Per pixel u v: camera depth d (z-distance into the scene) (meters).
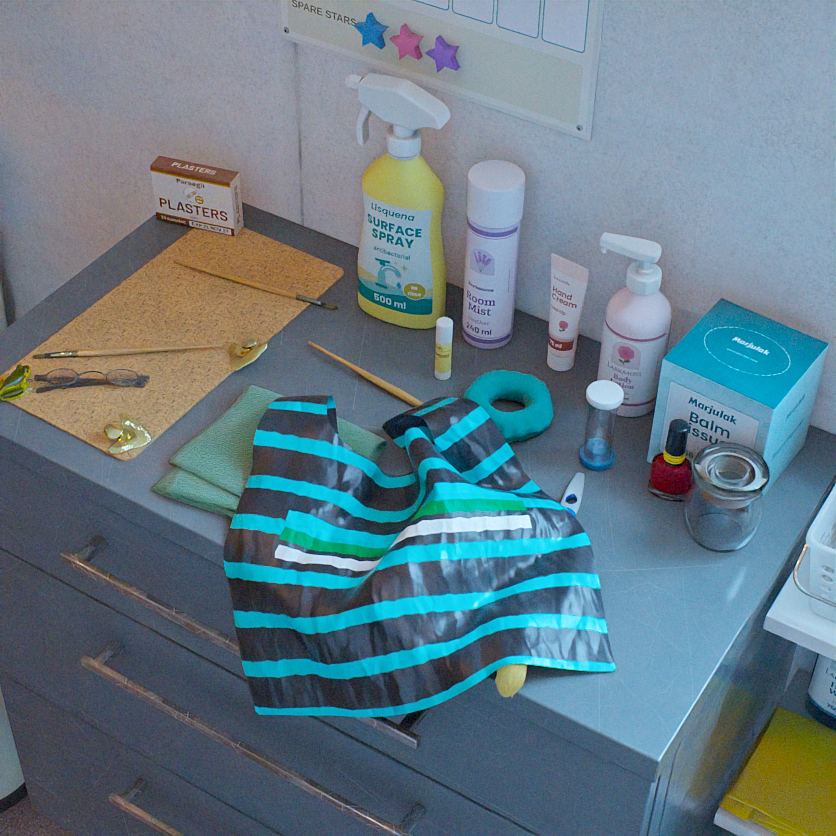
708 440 1.433
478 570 1.358
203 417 1.532
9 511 1.594
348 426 1.500
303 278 1.693
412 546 1.347
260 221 1.773
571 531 1.403
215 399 1.551
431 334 1.631
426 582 1.341
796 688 1.722
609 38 1.414
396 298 1.615
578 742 1.287
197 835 1.793
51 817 2.002
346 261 1.720
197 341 1.613
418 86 1.490
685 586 1.381
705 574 1.392
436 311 1.624
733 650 1.350
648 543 1.418
